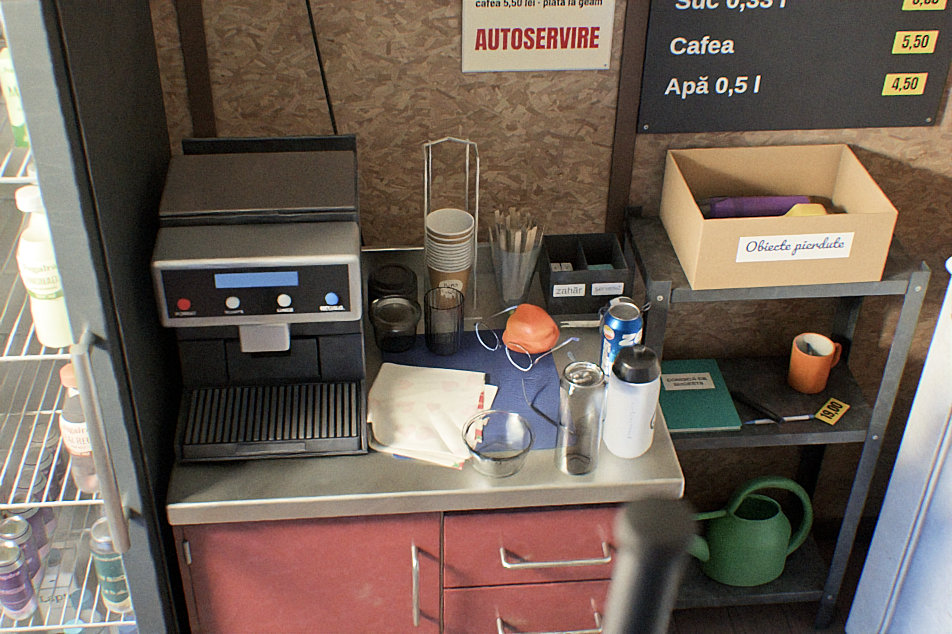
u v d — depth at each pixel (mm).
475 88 2104
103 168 1483
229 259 1609
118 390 1541
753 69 2119
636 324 1886
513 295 2103
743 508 2625
